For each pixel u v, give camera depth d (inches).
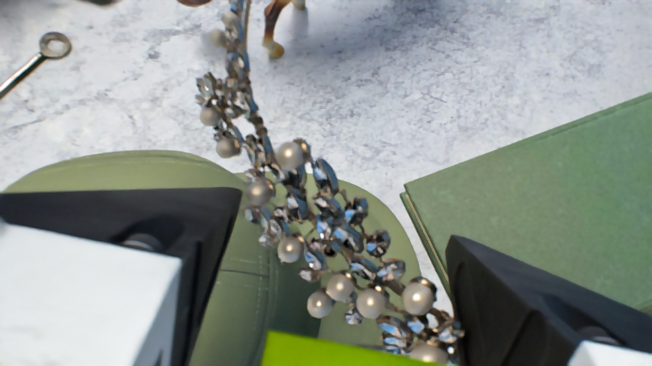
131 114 14.56
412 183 13.30
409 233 13.68
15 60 15.01
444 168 13.49
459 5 16.31
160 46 15.36
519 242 12.87
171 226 3.53
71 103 14.61
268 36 14.42
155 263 2.58
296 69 15.27
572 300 3.81
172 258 2.64
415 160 14.41
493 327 3.91
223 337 9.35
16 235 2.54
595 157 13.76
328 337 12.23
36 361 1.99
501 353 3.69
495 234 12.92
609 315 3.63
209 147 14.30
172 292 2.61
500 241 12.86
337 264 12.86
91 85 14.83
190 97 14.82
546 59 15.73
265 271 10.07
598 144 13.90
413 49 15.67
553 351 3.05
